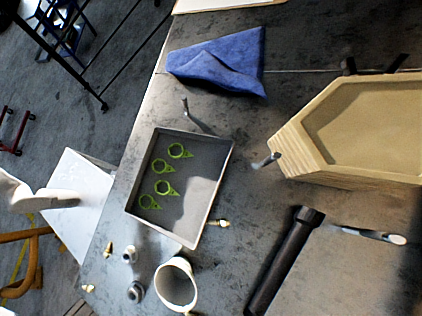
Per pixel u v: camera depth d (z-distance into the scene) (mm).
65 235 820
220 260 358
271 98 371
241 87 387
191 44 498
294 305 293
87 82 1965
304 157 254
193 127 445
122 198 511
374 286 256
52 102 2402
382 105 218
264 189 345
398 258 250
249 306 310
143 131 521
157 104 516
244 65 411
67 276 1632
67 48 1894
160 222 436
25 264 1983
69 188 872
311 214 284
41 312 1707
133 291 404
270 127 361
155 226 421
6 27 4091
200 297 363
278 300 304
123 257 436
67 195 756
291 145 274
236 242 351
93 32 2145
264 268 321
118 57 1896
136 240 461
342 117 234
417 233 247
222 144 397
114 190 532
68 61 2407
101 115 1845
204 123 433
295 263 302
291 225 315
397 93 213
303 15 372
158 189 456
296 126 253
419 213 249
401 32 294
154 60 1630
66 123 2135
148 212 457
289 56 370
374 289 255
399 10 301
